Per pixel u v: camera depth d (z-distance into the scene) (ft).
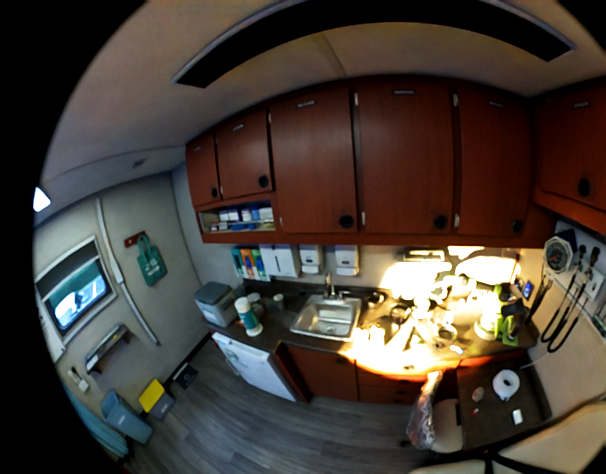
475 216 2.200
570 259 1.370
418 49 1.080
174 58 0.434
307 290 4.647
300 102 2.036
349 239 2.803
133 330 2.608
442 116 1.788
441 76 1.570
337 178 2.407
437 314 3.464
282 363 3.171
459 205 2.246
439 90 1.637
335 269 4.303
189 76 0.756
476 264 3.544
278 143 2.339
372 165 2.250
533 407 1.269
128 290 2.723
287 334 3.254
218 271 5.399
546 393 1.246
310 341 3.102
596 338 0.655
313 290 4.617
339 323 4.137
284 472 1.979
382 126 2.016
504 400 1.722
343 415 3.773
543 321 2.037
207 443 2.044
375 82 1.815
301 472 2.064
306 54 1.181
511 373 2.024
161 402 2.260
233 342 3.321
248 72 1.235
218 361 5.099
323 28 0.753
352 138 2.158
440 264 3.320
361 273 4.205
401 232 2.529
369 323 3.449
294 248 4.068
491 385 2.112
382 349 2.855
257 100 2.045
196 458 1.374
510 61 0.721
